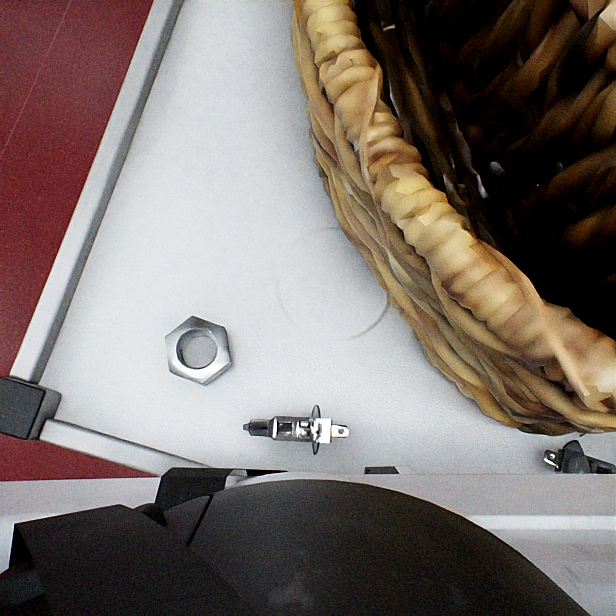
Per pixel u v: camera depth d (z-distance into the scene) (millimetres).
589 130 254
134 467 331
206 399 352
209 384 354
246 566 51
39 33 1317
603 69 244
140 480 168
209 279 365
